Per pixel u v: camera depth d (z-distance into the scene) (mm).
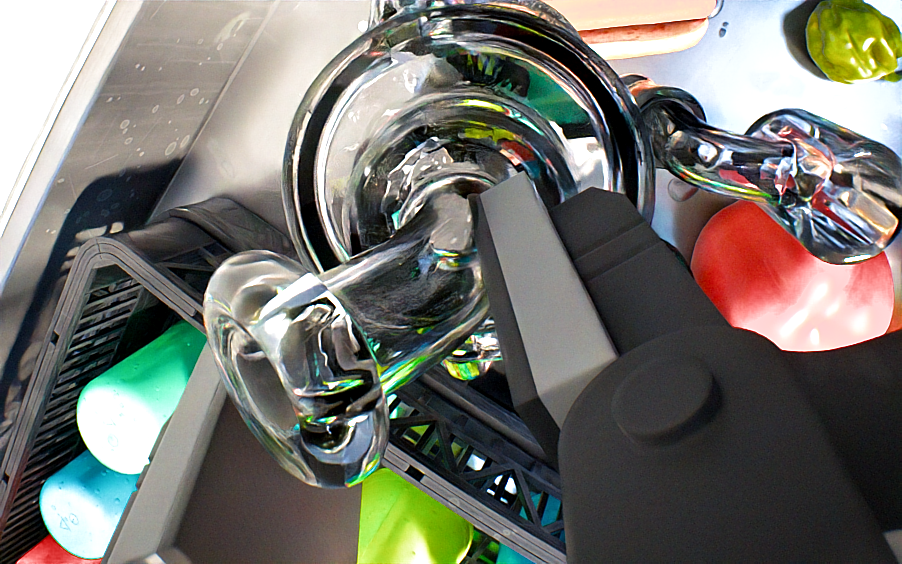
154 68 355
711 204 332
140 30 327
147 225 363
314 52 405
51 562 376
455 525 352
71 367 369
